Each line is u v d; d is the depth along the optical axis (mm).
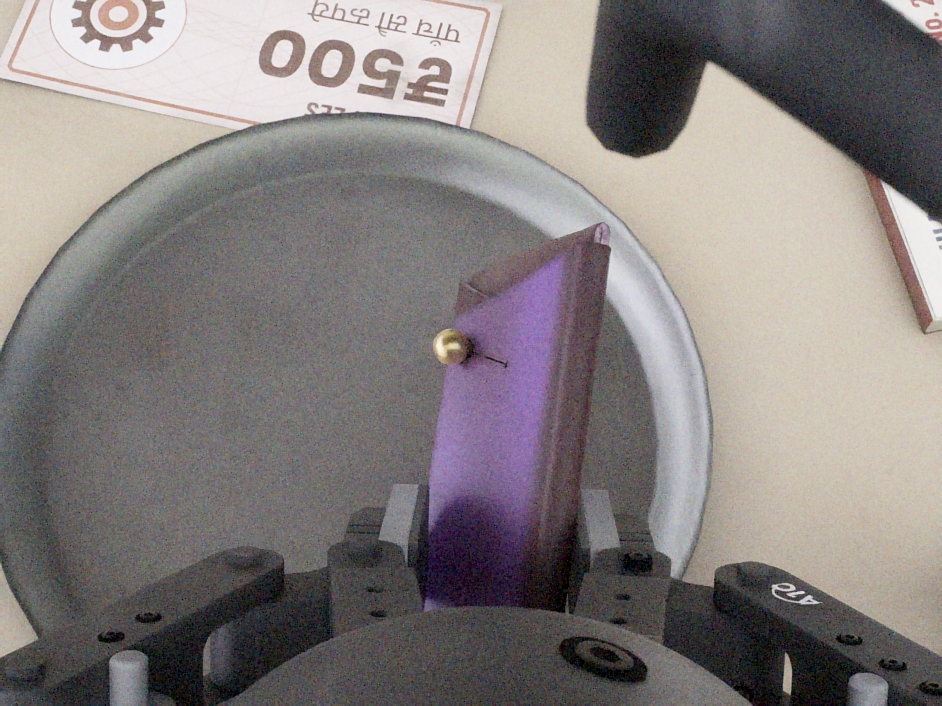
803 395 425
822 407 424
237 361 422
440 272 436
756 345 431
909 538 408
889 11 56
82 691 185
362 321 429
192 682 207
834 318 435
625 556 227
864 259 444
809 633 203
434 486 280
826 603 214
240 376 420
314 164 446
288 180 447
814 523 409
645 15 58
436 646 133
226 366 422
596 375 424
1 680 181
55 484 406
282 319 428
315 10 475
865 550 406
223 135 455
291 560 399
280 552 400
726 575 225
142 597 210
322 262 436
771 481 414
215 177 439
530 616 140
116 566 397
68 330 422
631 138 78
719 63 57
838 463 417
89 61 464
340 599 198
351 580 205
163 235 438
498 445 268
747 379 427
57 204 444
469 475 273
